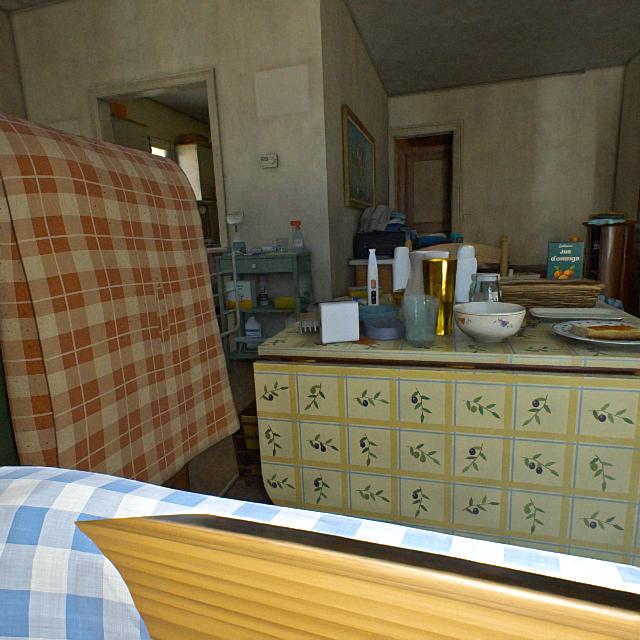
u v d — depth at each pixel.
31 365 0.523
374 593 0.075
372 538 0.089
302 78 2.943
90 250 0.571
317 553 0.083
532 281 1.267
